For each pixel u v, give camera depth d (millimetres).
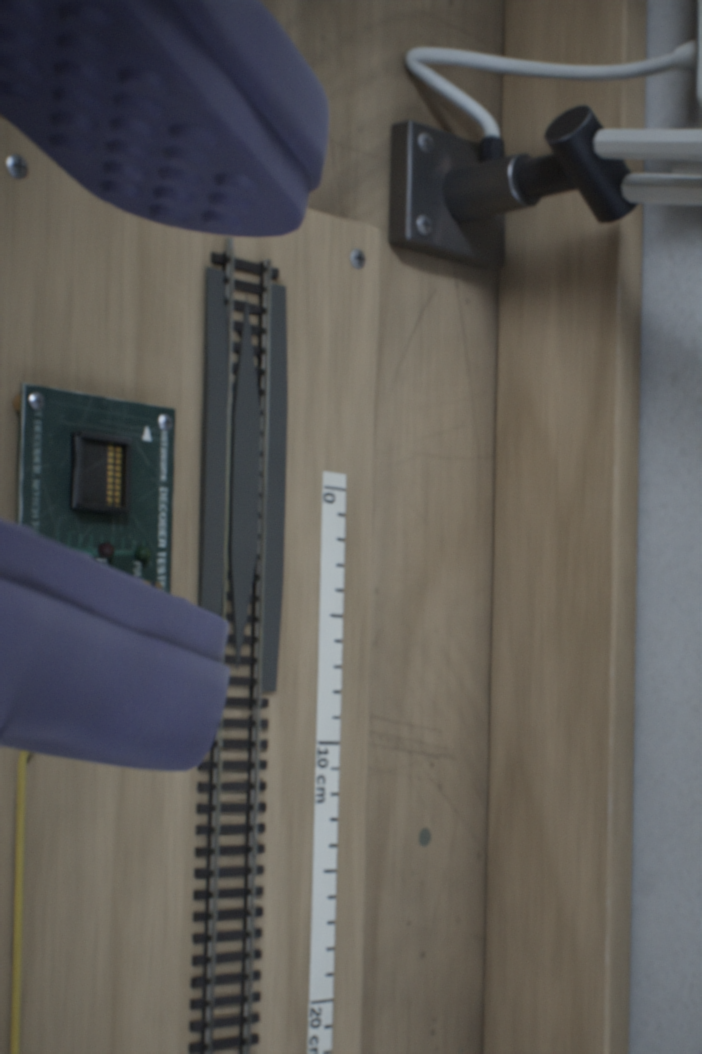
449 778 827
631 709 810
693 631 798
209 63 123
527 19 849
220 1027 707
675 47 818
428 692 818
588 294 819
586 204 822
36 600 109
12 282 647
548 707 823
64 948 659
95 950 668
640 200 760
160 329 693
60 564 113
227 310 712
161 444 680
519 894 829
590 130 754
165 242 695
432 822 819
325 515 751
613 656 802
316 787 745
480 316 846
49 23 115
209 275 707
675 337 811
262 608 721
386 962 798
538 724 826
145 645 125
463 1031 832
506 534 843
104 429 662
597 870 802
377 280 774
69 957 660
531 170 783
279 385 729
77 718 119
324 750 749
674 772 801
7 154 647
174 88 122
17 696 109
